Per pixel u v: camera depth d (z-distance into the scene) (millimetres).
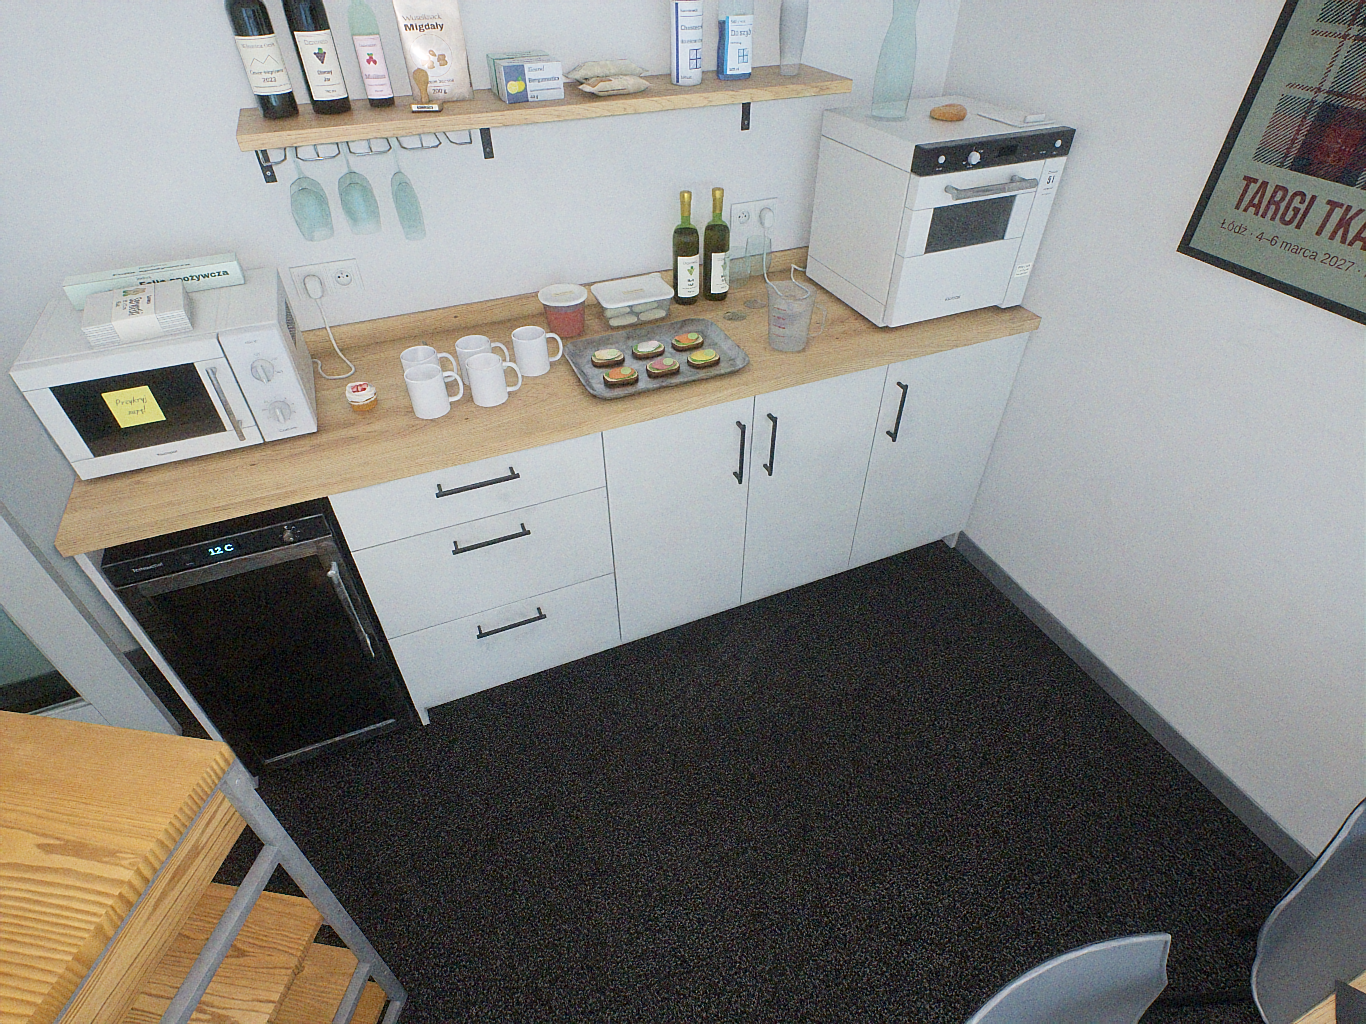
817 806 1894
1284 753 1719
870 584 2504
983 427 2255
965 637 2325
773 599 2451
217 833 981
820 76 1790
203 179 1577
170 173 1548
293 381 1491
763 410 1847
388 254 1816
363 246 1782
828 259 2092
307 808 1892
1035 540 2279
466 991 1575
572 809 1889
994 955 1627
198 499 1421
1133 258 1745
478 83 1673
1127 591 2010
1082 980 956
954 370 2044
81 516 1382
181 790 879
